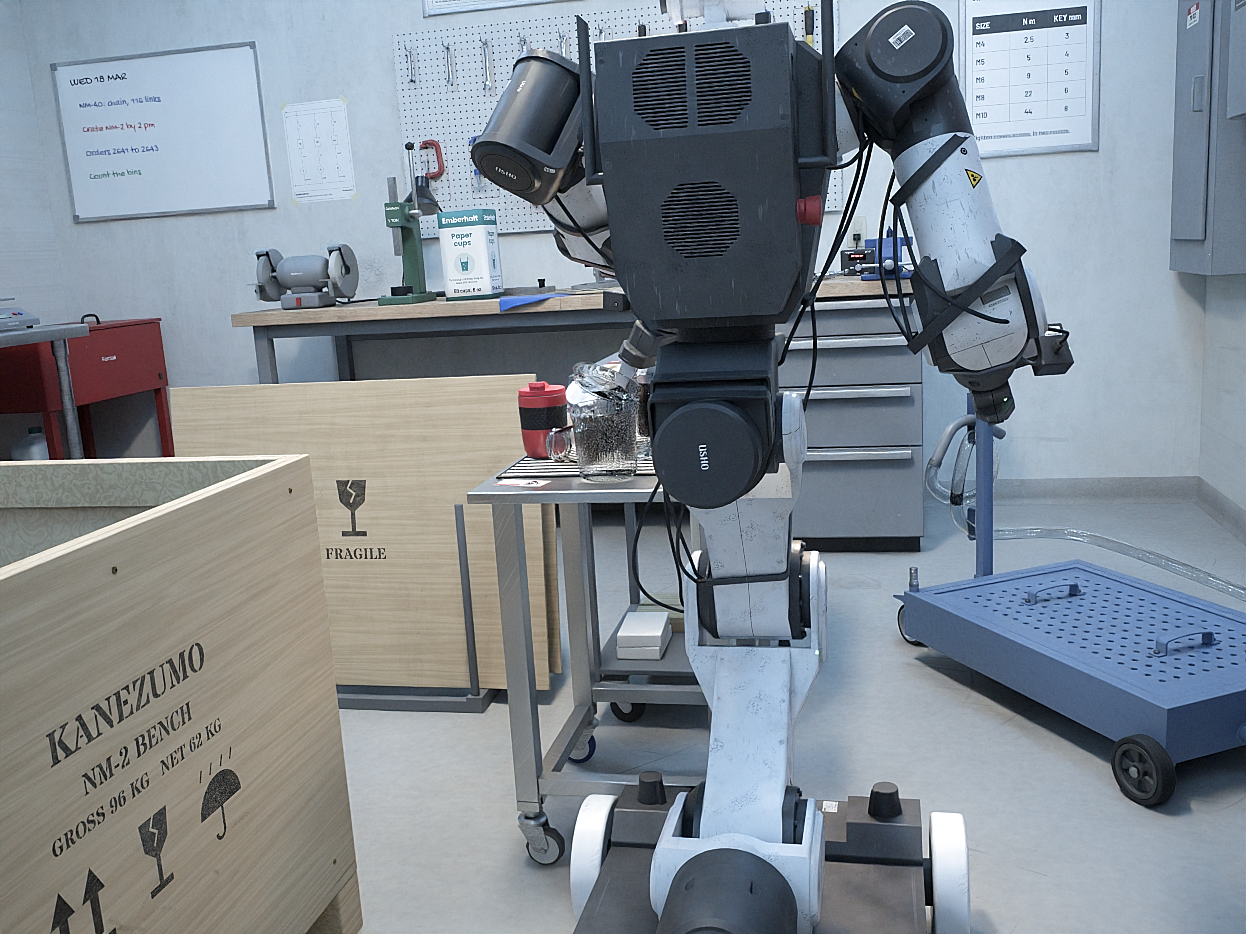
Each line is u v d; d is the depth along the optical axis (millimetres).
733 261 1198
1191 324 4047
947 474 4334
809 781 2233
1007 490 4295
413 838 2109
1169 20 3870
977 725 2434
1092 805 2074
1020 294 1194
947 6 4006
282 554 1611
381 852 2067
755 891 1263
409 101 4458
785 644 2837
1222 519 3857
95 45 4716
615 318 3762
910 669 2765
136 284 4898
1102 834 1975
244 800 1502
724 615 1592
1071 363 1563
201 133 4683
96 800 1218
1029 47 3973
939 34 1173
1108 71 3940
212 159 4695
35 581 1135
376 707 2718
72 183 4853
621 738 2481
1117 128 3970
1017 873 1874
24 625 1119
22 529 1816
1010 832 2000
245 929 1499
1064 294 4116
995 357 1246
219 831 1444
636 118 1161
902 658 2839
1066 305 4122
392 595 2732
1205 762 2209
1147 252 4030
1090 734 2359
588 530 2444
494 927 1815
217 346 4876
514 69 1382
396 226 3917
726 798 1460
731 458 1181
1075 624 2492
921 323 1230
